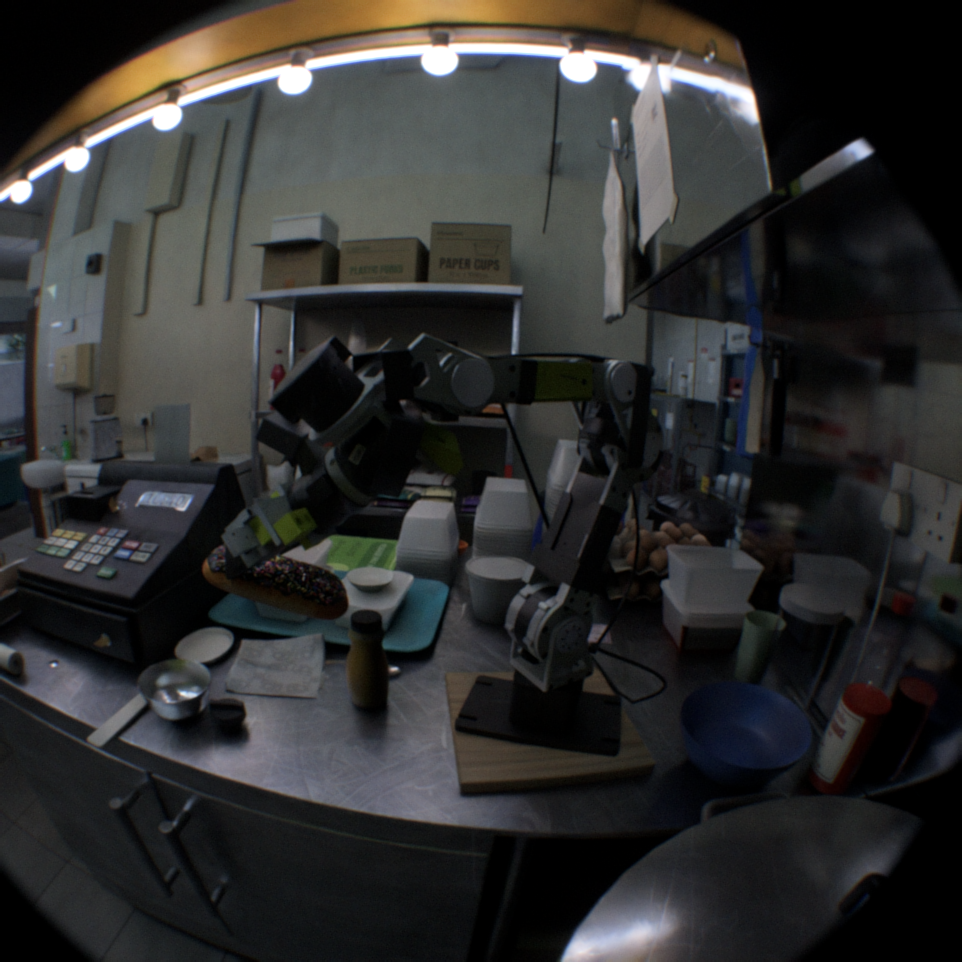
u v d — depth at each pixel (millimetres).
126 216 2515
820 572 674
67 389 2561
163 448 949
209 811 545
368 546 1333
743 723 584
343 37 737
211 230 2503
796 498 776
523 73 2021
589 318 2412
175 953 764
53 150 879
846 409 601
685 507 2577
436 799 516
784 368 809
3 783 1088
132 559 739
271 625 876
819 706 605
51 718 562
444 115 2171
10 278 5620
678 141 457
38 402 2762
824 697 597
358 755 582
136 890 708
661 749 592
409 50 807
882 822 247
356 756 580
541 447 2625
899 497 417
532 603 581
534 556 606
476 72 2053
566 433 2588
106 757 558
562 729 597
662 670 788
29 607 699
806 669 671
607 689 710
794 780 485
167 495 884
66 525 830
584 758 562
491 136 2184
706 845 292
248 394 2751
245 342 2671
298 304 2305
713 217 403
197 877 537
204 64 744
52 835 986
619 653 848
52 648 689
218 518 922
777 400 850
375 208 2382
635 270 776
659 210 589
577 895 784
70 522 839
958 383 325
